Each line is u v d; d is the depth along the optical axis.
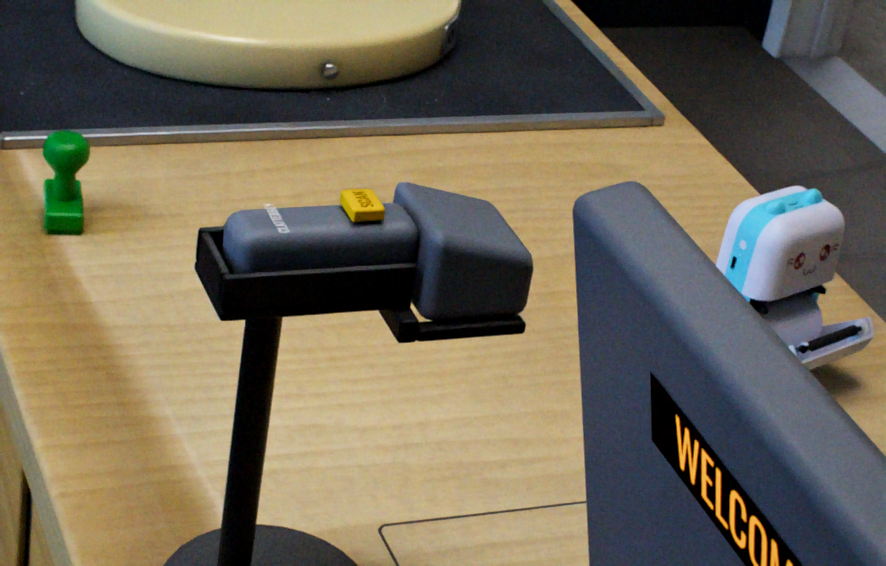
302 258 0.925
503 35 1.738
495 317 0.971
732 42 4.333
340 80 1.587
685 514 0.787
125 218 1.385
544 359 1.312
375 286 0.939
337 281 0.929
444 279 0.942
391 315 0.954
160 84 1.554
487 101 1.618
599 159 1.577
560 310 1.368
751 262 1.284
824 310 1.424
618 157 1.585
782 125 4.001
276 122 1.529
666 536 0.816
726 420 0.718
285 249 0.919
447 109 1.594
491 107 1.610
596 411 0.860
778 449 0.684
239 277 0.909
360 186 1.478
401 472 1.180
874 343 1.395
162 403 1.203
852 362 1.368
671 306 0.751
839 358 1.303
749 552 0.730
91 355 1.235
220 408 1.208
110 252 1.344
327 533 1.120
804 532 0.677
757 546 0.721
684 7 4.340
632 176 1.560
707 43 4.306
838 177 3.835
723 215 1.527
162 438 1.173
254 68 1.557
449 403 1.250
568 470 1.208
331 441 1.196
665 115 1.667
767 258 1.276
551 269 1.415
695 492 0.768
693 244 0.783
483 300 0.958
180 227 1.386
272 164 1.486
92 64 1.566
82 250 1.340
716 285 0.758
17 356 1.222
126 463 1.147
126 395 1.205
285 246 0.919
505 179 1.523
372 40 1.584
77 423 1.173
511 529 1.149
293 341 1.284
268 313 0.925
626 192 0.814
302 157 1.503
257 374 0.961
